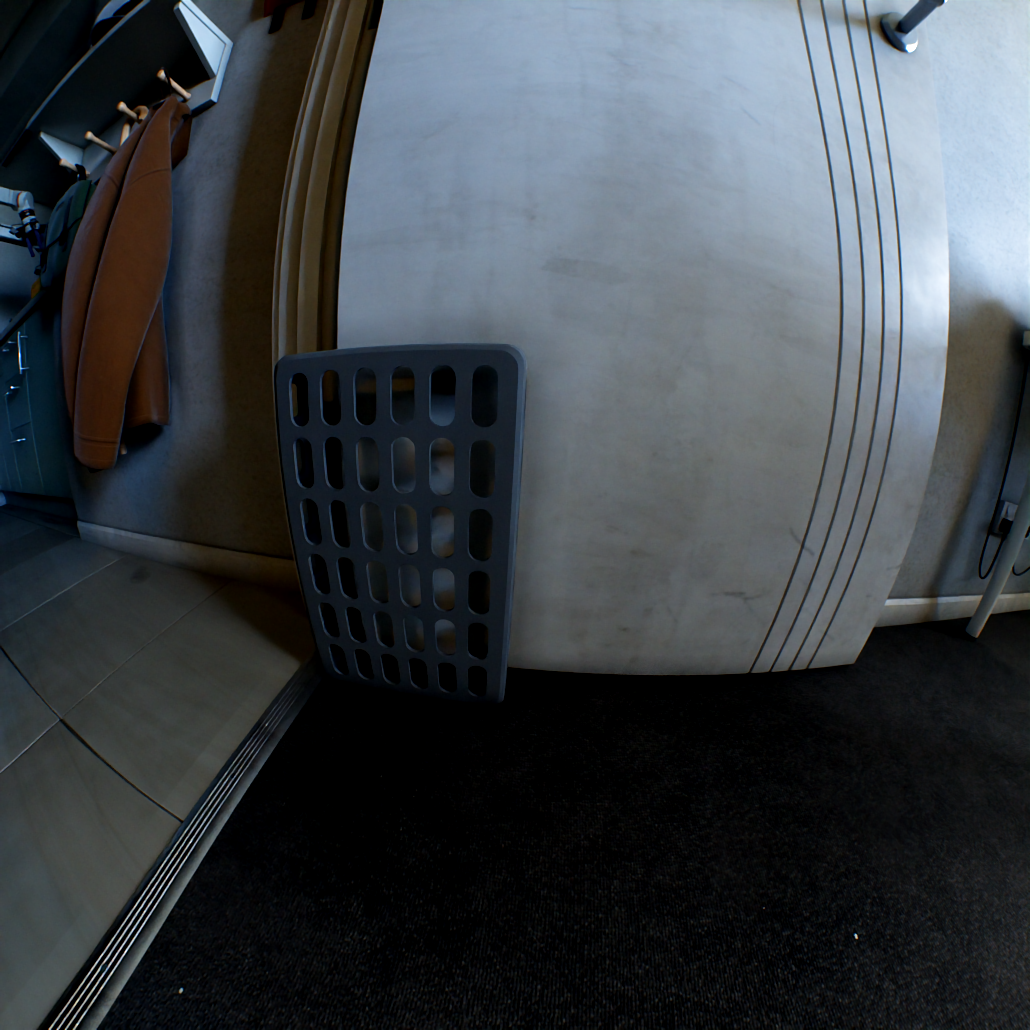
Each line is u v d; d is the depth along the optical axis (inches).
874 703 12.85
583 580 16.06
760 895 6.15
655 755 13.14
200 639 17.99
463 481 12.24
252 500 22.68
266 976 3.84
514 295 12.17
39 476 29.62
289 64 9.95
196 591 22.90
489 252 11.62
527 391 13.48
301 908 6.36
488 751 13.71
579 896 7.68
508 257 11.62
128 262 12.00
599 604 16.42
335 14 6.60
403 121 9.34
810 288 9.90
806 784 9.90
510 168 10.10
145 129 8.55
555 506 15.00
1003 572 11.97
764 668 16.79
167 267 15.27
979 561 15.93
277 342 15.50
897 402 10.58
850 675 15.52
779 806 9.37
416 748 13.61
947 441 13.88
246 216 15.30
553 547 15.67
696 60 6.11
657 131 8.44
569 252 11.27
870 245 8.09
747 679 16.98
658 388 12.74
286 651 18.47
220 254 16.37
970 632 14.66
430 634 14.77
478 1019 3.80
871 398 10.92
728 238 9.94
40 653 11.90
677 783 11.62
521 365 10.71
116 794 7.35
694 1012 3.19
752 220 9.35
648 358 12.38
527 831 10.20
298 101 11.61
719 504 14.00
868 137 5.43
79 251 9.95
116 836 5.81
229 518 23.55
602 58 6.98
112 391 13.80
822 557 14.05
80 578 21.08
